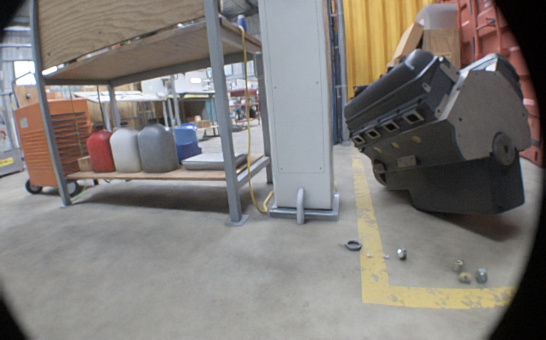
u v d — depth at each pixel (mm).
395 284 645
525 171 1292
